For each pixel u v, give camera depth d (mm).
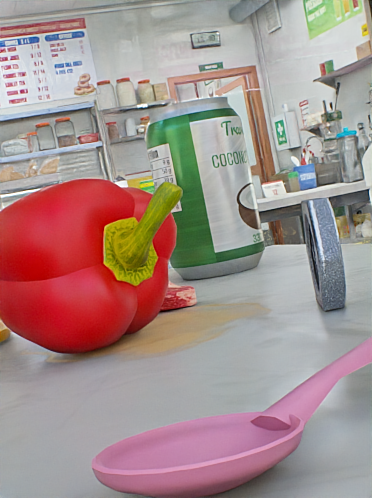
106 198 303
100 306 286
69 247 288
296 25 7776
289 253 565
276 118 8335
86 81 8103
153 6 8320
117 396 229
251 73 8701
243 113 9064
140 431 189
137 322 317
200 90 10617
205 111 489
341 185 2508
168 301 387
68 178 8079
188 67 8463
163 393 222
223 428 159
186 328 322
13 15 7833
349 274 392
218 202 490
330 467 142
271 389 203
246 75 9131
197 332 308
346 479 135
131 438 149
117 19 8199
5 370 311
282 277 433
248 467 128
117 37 8204
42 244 289
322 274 289
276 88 8483
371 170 1567
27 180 6218
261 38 8560
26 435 206
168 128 489
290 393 162
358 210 7116
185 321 341
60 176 8052
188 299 386
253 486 140
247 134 9087
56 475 168
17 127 7899
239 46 8647
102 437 190
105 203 301
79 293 285
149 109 8336
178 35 8417
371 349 176
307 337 260
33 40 7918
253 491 138
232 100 9281
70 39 8038
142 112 8312
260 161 8908
